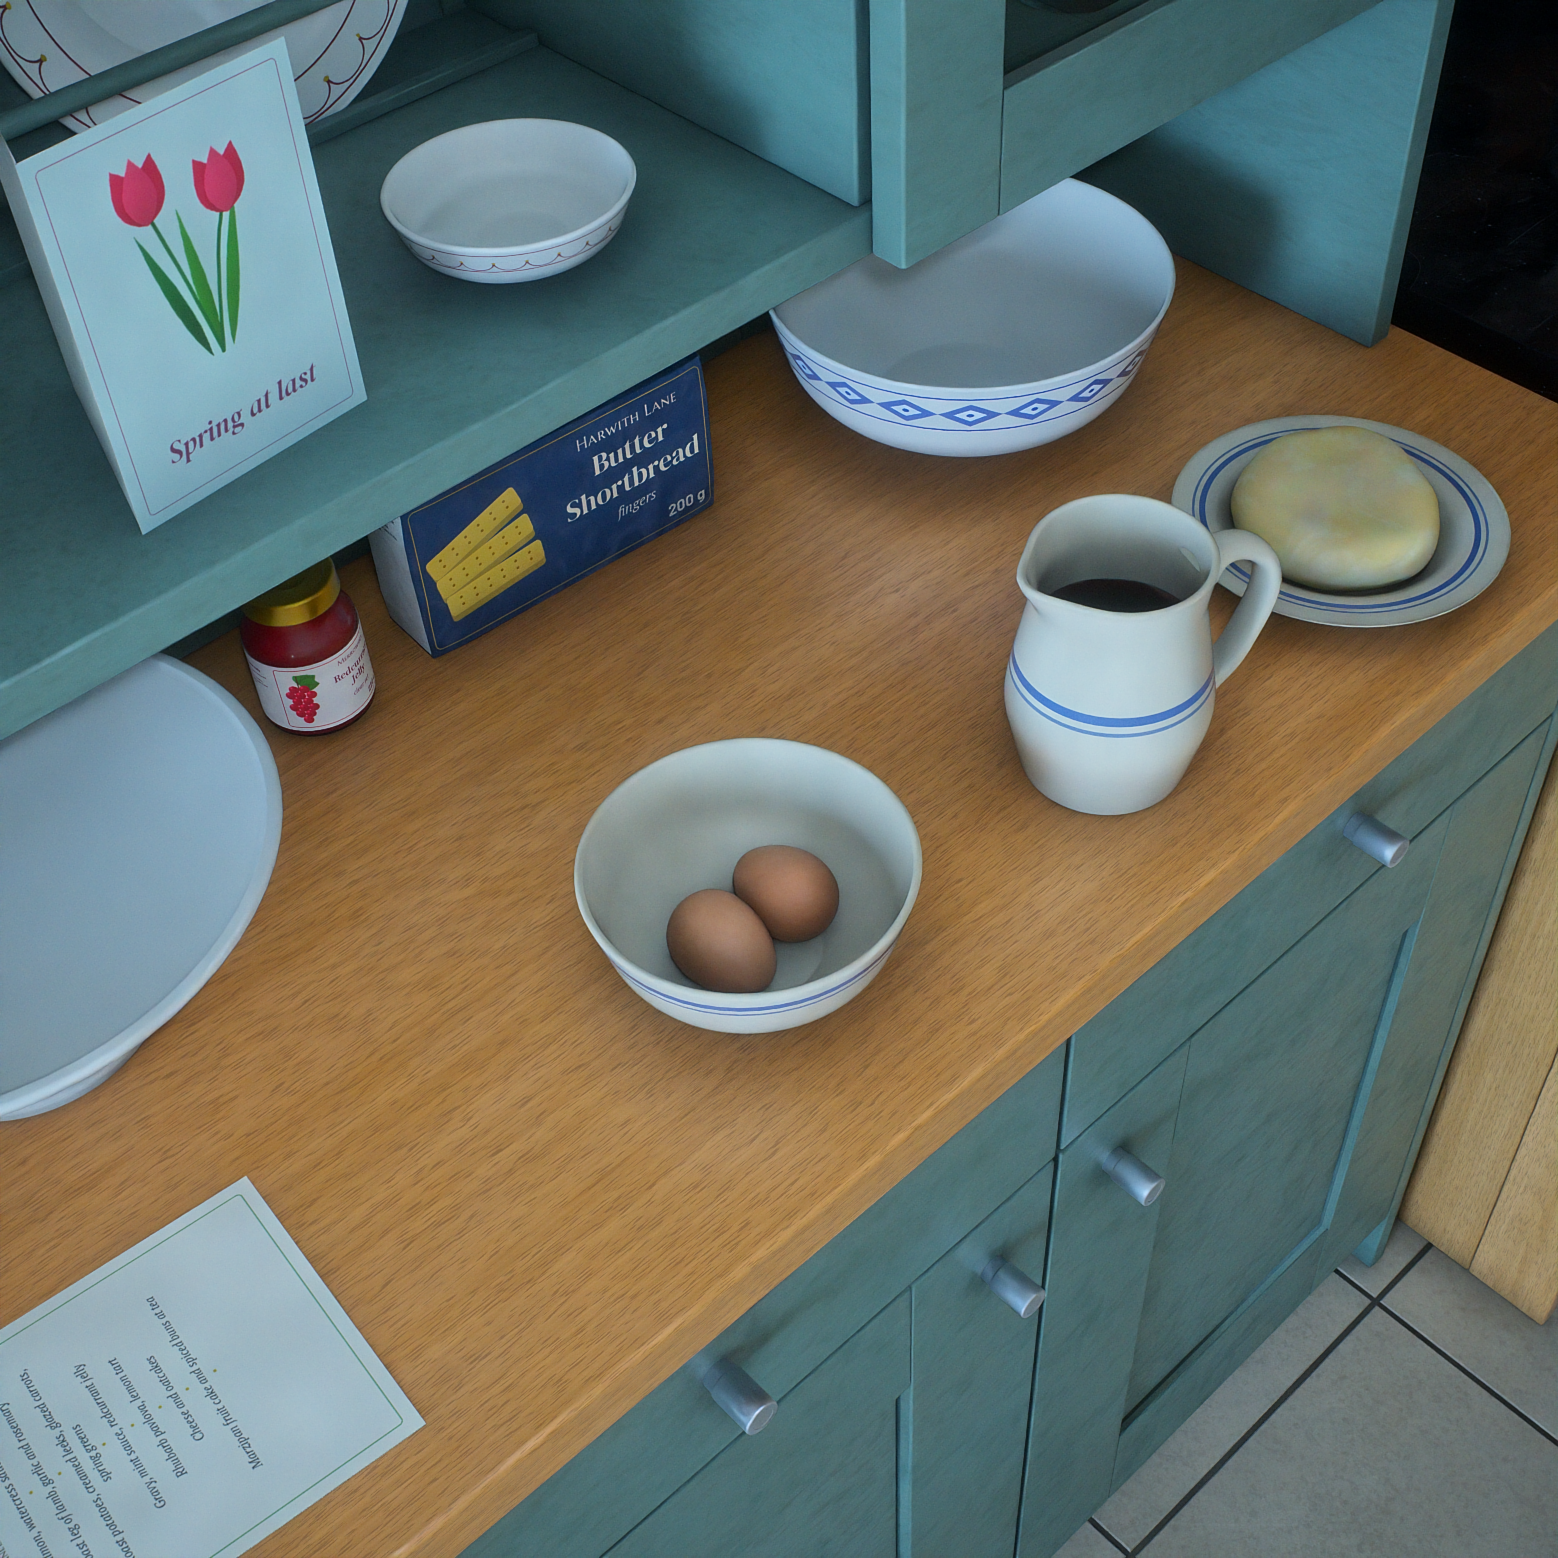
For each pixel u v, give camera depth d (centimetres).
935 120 81.8
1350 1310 178.6
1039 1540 150.0
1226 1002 114.5
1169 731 94.3
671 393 109.6
